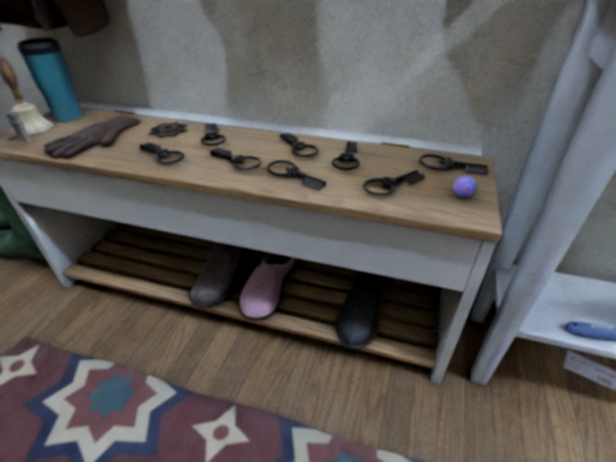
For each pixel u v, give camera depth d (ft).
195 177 2.354
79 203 2.829
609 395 2.824
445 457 2.498
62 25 2.977
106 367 2.993
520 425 2.656
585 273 3.039
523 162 2.647
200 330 3.306
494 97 2.447
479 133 2.614
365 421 2.684
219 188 2.272
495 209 2.061
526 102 2.411
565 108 2.110
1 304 3.557
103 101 3.403
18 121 2.655
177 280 3.506
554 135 2.214
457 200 2.132
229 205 2.387
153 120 3.080
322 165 2.463
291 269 3.561
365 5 2.342
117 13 2.850
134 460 2.465
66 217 3.541
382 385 2.895
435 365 2.811
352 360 3.065
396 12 2.317
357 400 2.804
